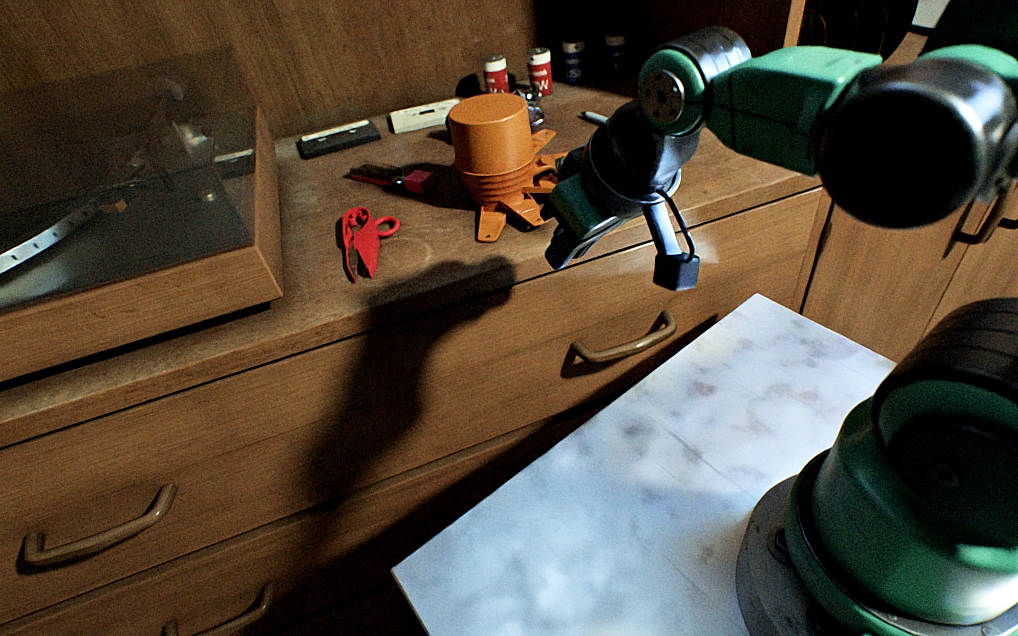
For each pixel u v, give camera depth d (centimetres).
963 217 69.7
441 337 50.1
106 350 41.7
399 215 56.5
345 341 46.6
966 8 18.8
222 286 42.0
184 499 50.8
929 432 19.2
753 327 54.1
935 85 16.2
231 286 42.3
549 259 41.2
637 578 37.2
